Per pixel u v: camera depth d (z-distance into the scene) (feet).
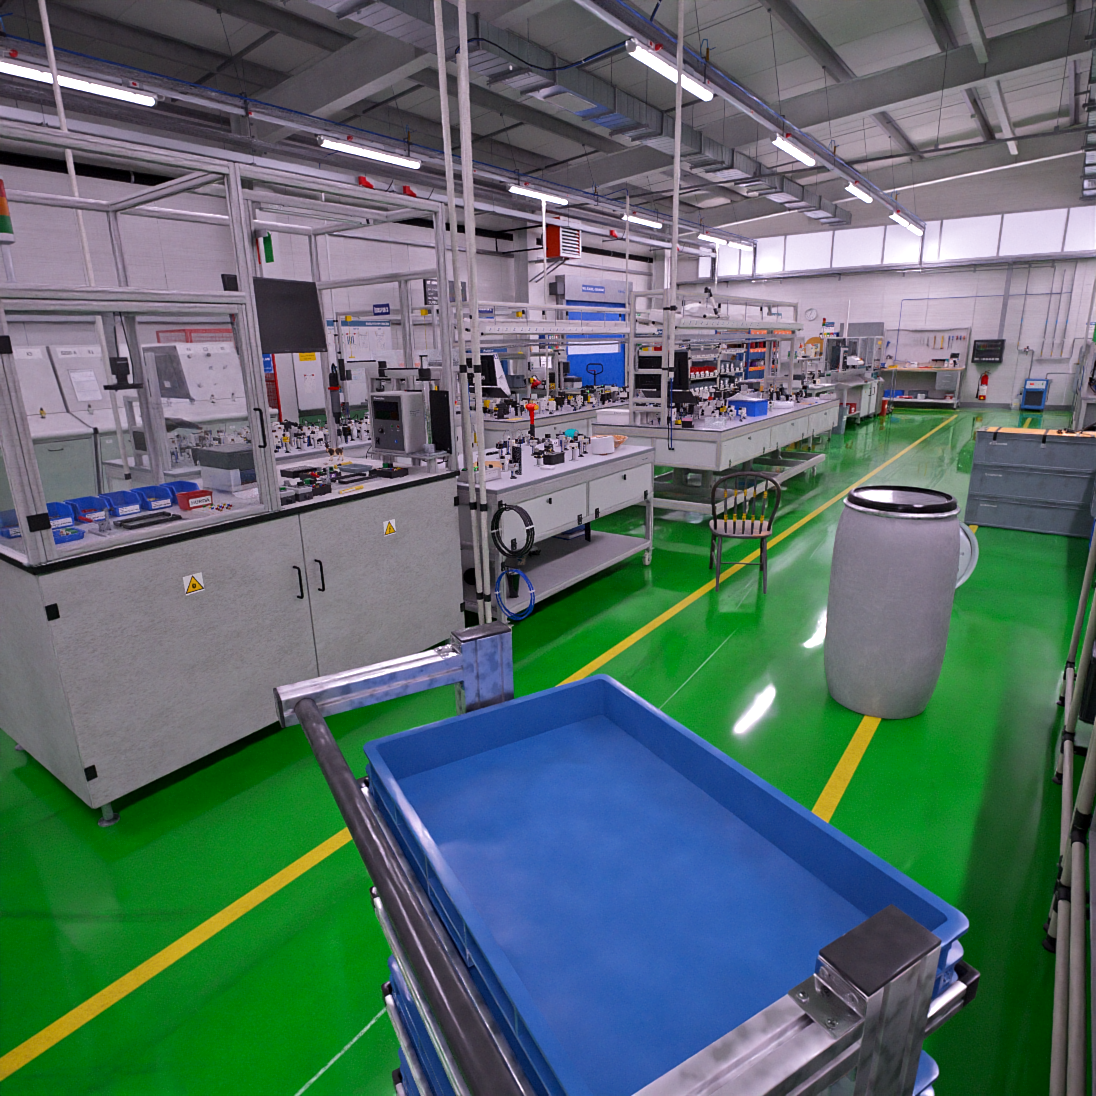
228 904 6.874
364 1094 5.073
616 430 20.450
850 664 9.930
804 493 24.549
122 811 8.309
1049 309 48.329
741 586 15.462
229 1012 5.732
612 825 2.841
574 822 2.864
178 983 6.005
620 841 2.748
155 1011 5.746
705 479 22.001
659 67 18.756
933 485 25.395
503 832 2.815
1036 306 48.726
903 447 34.215
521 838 2.778
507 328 22.716
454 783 3.139
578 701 3.601
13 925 6.640
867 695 9.893
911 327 53.664
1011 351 50.225
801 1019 1.489
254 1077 5.204
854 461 30.642
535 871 2.601
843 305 56.157
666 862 2.630
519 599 13.133
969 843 7.457
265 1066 5.286
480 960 2.103
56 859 7.521
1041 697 10.419
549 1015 2.034
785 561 17.119
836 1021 1.455
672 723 3.196
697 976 2.149
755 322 22.984
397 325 40.088
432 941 1.726
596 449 15.375
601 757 3.311
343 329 36.495
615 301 56.693
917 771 8.731
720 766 2.914
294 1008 5.761
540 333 24.365
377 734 9.883
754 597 14.786
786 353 34.773
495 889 2.518
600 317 56.305
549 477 13.104
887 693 9.746
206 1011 5.743
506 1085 1.379
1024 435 18.691
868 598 9.523
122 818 8.182
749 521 16.070
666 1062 1.890
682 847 2.706
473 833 2.813
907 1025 1.592
